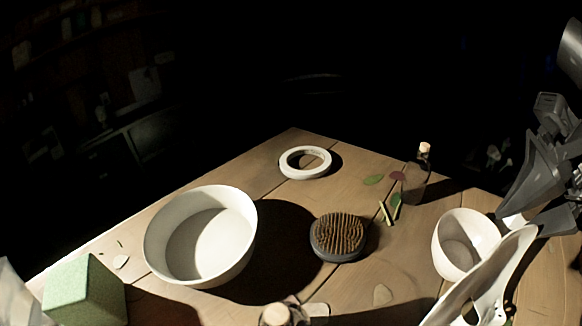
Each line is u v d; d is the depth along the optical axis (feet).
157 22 4.287
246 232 0.862
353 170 1.193
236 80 14.430
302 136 1.675
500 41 13.762
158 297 0.560
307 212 0.951
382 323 0.438
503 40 13.302
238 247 0.790
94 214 4.228
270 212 0.979
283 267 0.703
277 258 0.743
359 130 4.070
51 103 2.682
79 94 3.339
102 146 3.016
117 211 3.515
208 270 0.688
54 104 2.769
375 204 0.926
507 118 7.559
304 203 1.008
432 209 0.810
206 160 6.994
